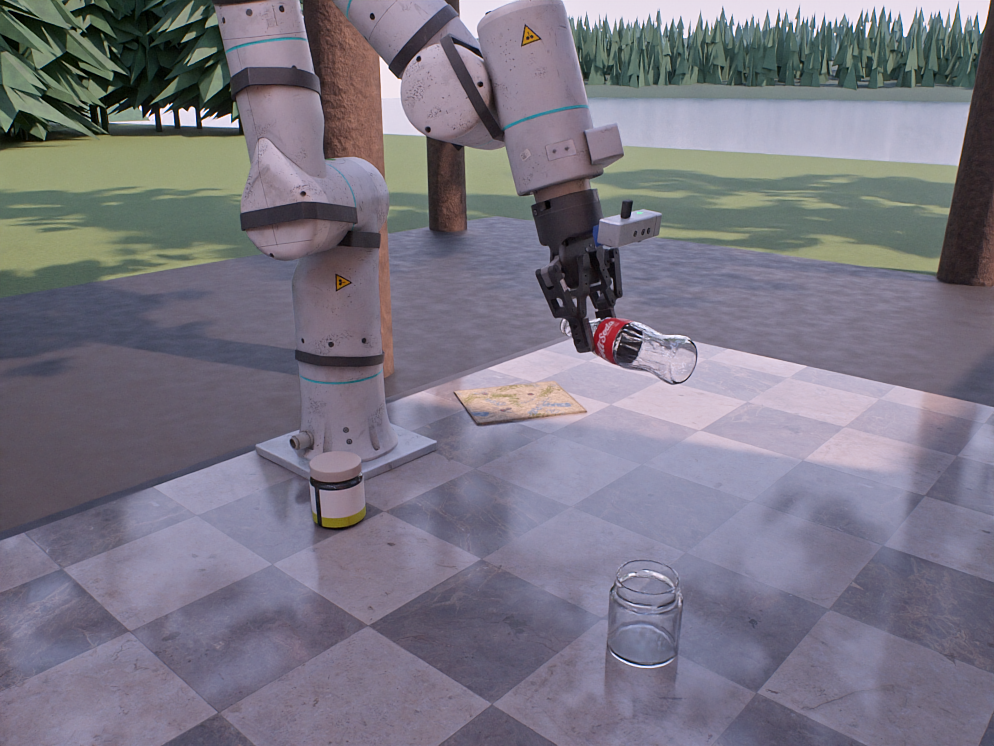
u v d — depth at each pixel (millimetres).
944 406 1446
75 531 1037
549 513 1084
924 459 1237
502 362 1694
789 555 983
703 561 972
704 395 1501
